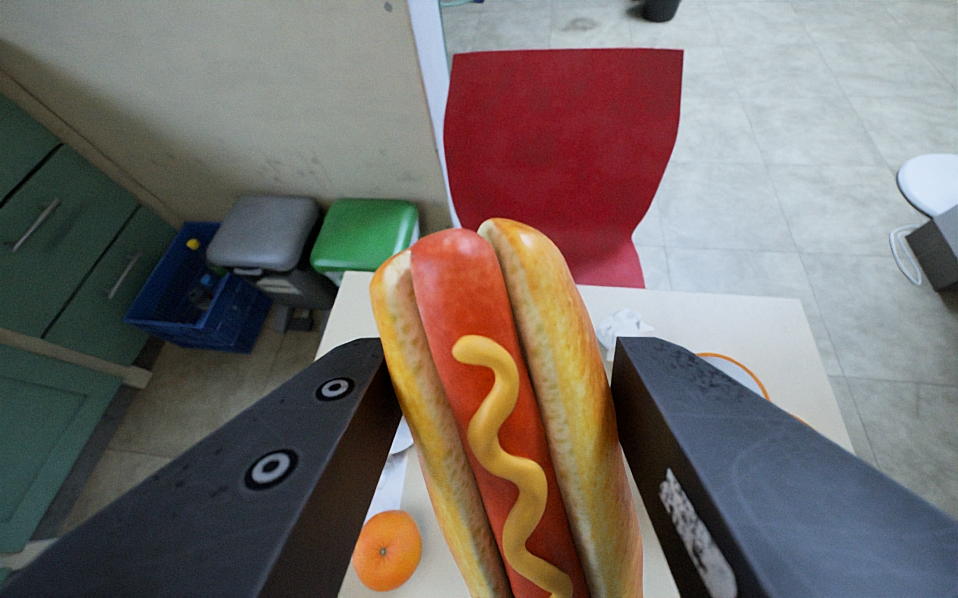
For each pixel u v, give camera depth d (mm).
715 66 1868
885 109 1616
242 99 863
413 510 366
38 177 932
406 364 76
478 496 91
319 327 1315
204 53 774
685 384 76
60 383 1005
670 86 602
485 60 627
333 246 981
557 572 84
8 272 889
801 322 428
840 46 1864
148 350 1276
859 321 1163
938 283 1182
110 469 1131
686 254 1337
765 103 1700
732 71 1836
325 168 1031
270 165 1047
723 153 1568
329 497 61
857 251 1285
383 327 75
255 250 998
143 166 1117
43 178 942
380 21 677
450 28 2277
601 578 89
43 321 960
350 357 91
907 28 1891
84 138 1041
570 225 855
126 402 1215
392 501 372
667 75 594
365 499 77
